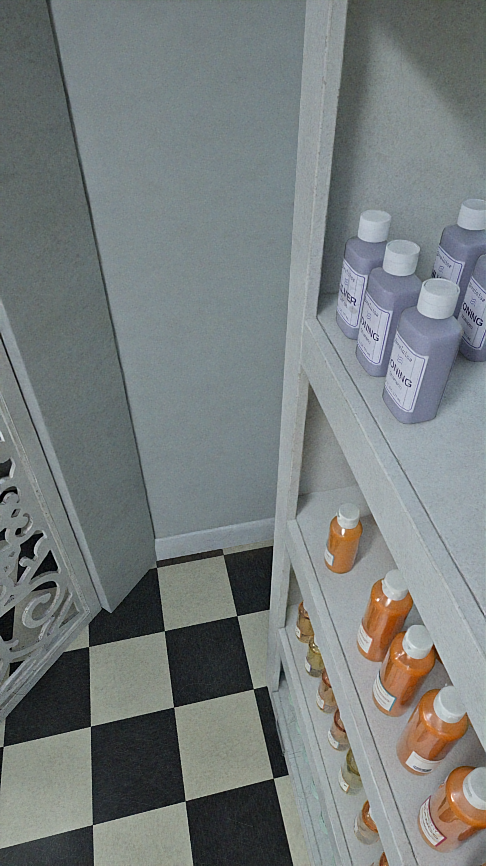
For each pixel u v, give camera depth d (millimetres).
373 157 628
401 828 670
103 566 1651
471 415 571
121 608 1821
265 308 1343
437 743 624
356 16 531
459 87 596
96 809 1426
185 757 1511
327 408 659
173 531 1878
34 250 1014
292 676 1211
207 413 1539
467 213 603
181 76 973
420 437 548
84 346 1222
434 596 454
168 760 1505
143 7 896
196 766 1495
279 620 1264
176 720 1577
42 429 1229
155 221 1139
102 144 1020
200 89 994
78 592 1669
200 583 1886
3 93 855
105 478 1485
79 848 1368
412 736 663
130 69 950
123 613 1809
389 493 513
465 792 553
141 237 1156
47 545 1461
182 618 1796
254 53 974
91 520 1504
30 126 914
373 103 588
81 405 1289
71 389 1239
